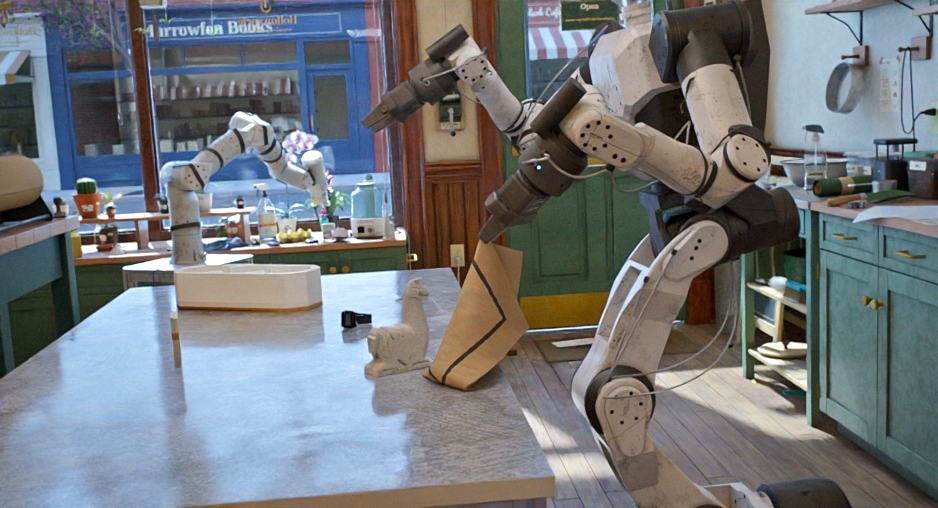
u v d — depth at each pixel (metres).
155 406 1.591
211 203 5.021
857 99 4.033
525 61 5.182
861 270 3.191
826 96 4.205
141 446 1.394
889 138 3.590
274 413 1.520
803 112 4.723
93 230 4.810
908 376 2.948
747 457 3.371
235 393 1.644
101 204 5.176
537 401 4.141
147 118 5.220
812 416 3.639
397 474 1.234
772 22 5.034
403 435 1.384
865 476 3.152
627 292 2.093
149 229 5.298
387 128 5.345
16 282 2.792
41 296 4.755
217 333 2.126
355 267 4.867
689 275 1.974
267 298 2.323
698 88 1.697
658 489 2.062
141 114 5.215
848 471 3.201
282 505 1.176
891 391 3.057
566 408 4.023
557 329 5.417
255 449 1.356
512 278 1.690
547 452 3.519
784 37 4.894
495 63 5.143
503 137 5.221
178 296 2.412
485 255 1.651
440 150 5.201
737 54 1.778
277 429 1.440
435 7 5.101
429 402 1.537
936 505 2.904
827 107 4.176
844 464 3.263
